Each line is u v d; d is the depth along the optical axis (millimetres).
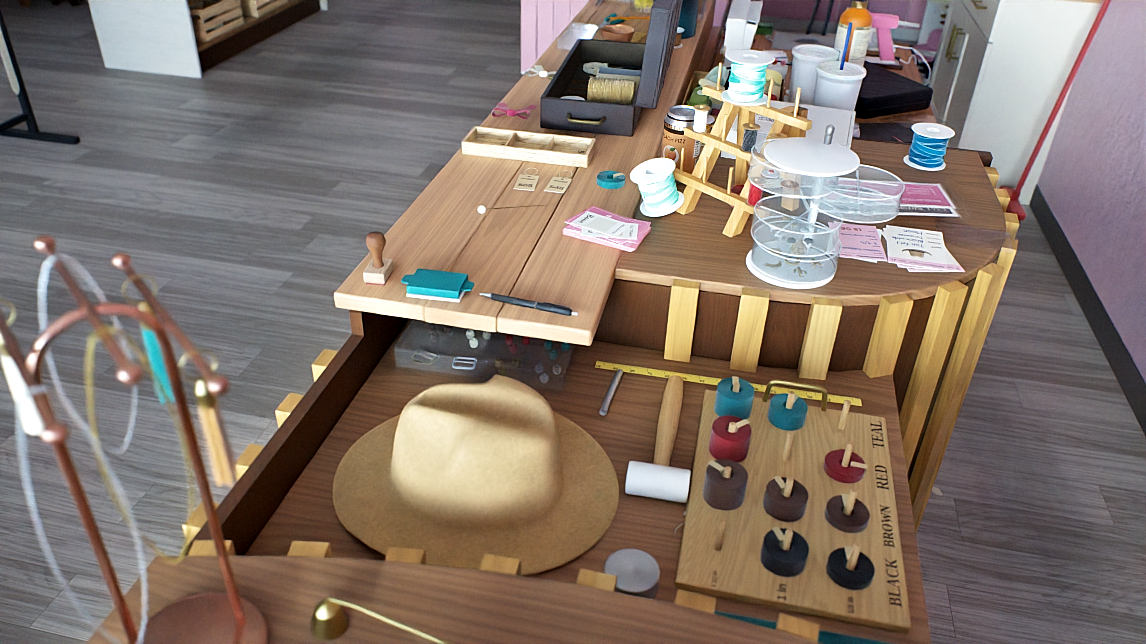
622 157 1613
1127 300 2765
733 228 1360
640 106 1662
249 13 5370
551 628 819
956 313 1280
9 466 2276
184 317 2880
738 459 1100
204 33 4899
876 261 1309
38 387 536
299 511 1027
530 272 1251
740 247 1334
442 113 4535
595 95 1781
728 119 1391
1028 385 2711
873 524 1022
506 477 970
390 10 6226
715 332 1288
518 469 971
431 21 6016
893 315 1227
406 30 5810
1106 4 3147
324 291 3042
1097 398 2667
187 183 3736
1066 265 3295
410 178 3850
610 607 841
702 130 1400
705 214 1426
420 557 890
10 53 3861
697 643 810
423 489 993
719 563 966
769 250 1297
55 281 3042
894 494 1066
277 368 2664
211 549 887
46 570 1999
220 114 4424
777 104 1711
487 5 6431
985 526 2206
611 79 1788
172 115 4392
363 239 3367
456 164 1562
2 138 4080
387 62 5222
